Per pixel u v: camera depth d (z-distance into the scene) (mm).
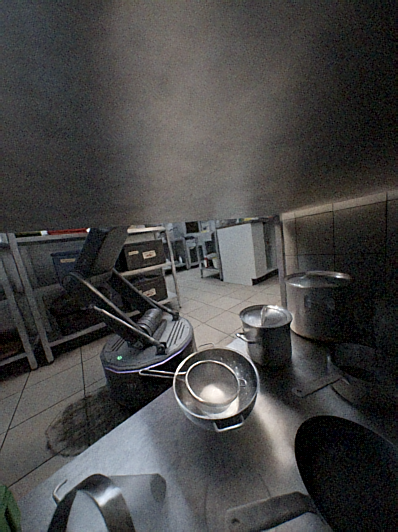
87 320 1391
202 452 446
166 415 558
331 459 393
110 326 810
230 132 143
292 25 74
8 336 1345
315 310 758
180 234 4513
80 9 59
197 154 171
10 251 1300
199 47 77
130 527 249
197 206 429
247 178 270
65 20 61
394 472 357
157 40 72
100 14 61
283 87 105
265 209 705
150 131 127
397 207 751
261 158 204
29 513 384
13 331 1361
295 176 300
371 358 580
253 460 415
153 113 110
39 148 126
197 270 4217
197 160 184
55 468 606
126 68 81
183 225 4328
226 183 279
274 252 2621
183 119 120
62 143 125
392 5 72
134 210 368
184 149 158
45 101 91
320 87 110
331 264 988
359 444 406
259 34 75
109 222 461
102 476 297
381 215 793
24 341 1151
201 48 77
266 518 276
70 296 1431
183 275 3848
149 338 775
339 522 310
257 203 524
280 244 1121
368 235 841
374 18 76
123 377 722
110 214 370
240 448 442
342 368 620
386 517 307
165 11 63
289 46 82
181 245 4574
